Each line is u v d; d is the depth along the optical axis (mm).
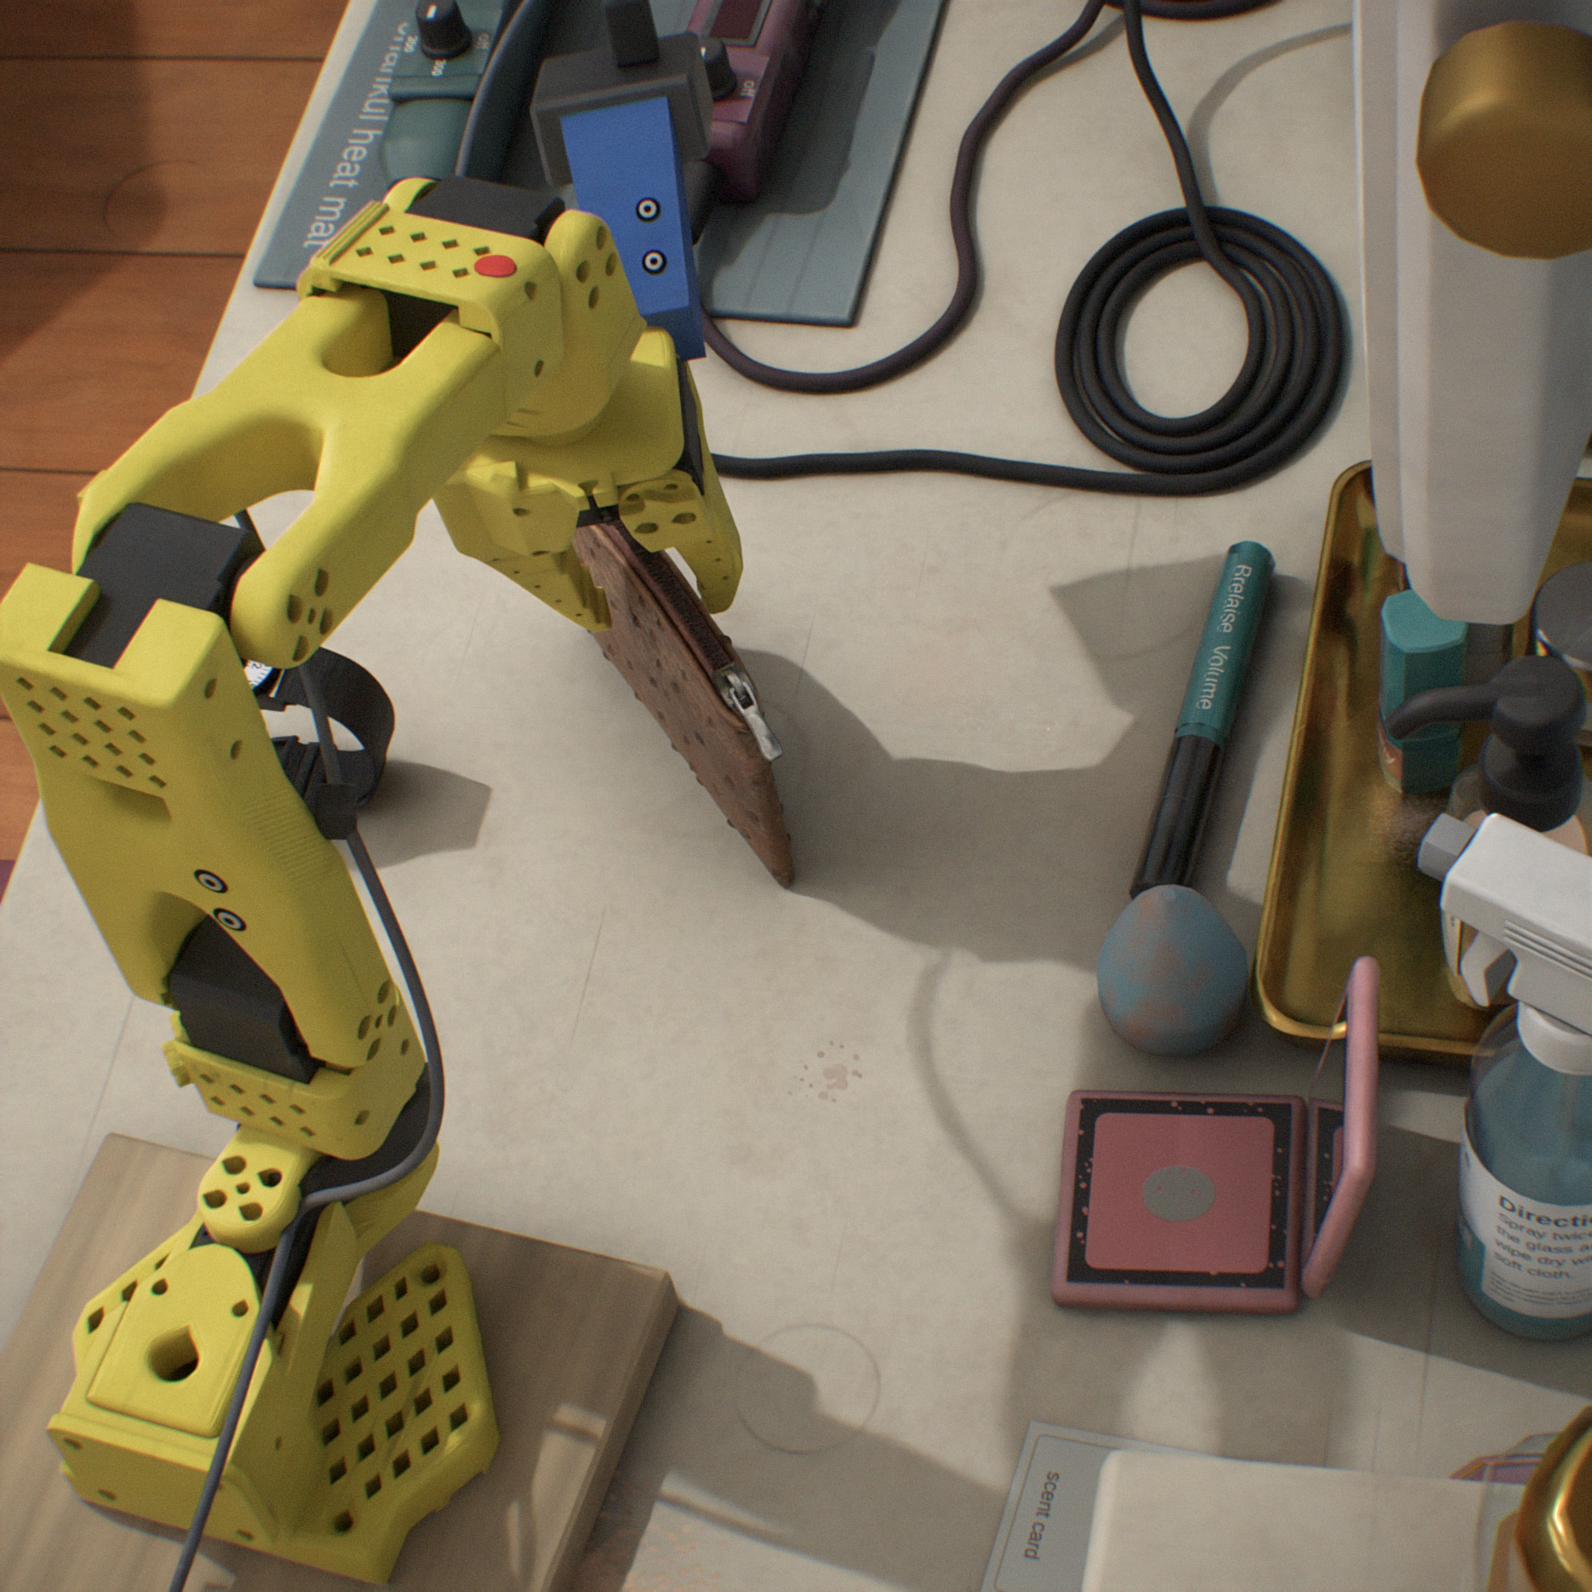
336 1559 816
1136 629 996
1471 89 313
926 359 1069
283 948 738
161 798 726
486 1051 935
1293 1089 899
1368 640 979
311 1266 812
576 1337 859
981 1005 926
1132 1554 432
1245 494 1022
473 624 1026
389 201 799
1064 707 982
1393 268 372
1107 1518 436
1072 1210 875
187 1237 820
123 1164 904
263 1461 788
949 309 1074
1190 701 961
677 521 866
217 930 785
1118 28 1152
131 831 724
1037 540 1020
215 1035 790
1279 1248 861
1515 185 317
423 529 1051
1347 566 991
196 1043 798
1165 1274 861
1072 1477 839
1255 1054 907
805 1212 894
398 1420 834
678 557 1032
